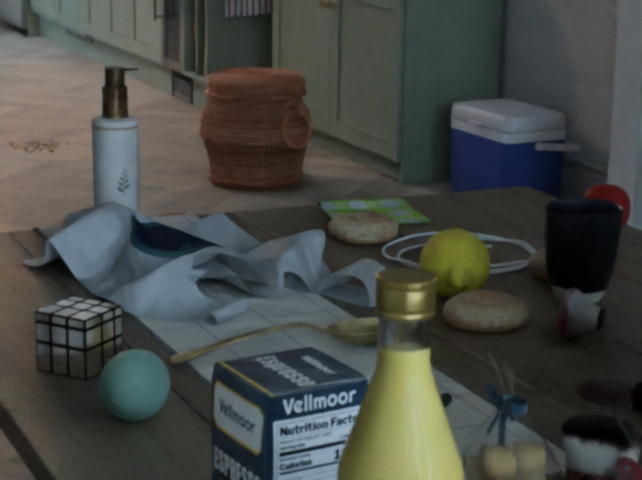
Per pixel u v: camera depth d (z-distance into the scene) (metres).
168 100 7.488
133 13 7.880
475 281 1.660
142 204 5.378
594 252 1.647
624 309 1.661
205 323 1.588
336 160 6.158
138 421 1.323
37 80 8.031
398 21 5.610
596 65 5.282
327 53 6.185
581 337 1.565
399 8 5.594
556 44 5.493
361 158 6.081
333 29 6.114
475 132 5.347
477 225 2.012
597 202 1.705
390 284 0.839
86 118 6.982
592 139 5.343
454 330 1.581
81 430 1.301
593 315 1.538
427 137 5.752
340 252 1.871
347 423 0.988
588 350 1.525
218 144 5.600
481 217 2.055
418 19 5.624
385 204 2.088
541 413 1.356
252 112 5.560
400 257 1.853
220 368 1.004
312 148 6.388
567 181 5.474
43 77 8.132
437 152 5.784
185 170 5.933
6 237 1.917
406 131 5.710
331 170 5.972
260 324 1.588
